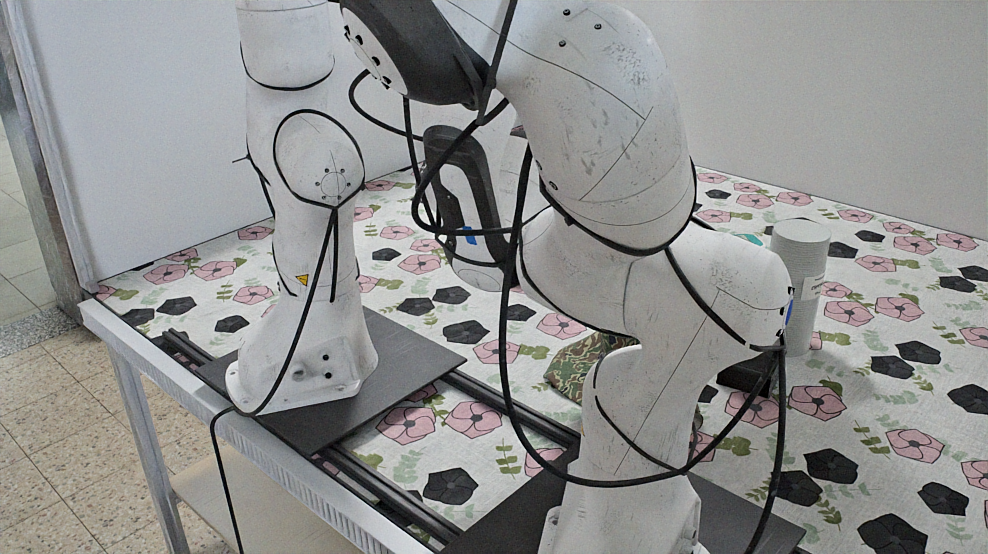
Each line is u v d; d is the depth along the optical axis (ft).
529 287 2.484
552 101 1.643
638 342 3.511
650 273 2.247
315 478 3.414
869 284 4.782
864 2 5.266
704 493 3.151
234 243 5.468
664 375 2.332
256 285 4.930
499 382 3.988
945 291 4.687
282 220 3.402
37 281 10.226
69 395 8.022
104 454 7.215
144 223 5.135
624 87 1.611
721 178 6.340
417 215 2.135
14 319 9.383
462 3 1.588
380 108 6.305
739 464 3.420
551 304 2.459
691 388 2.387
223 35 5.144
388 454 3.529
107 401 7.926
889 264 5.003
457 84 1.664
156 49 4.847
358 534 3.216
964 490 3.237
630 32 1.626
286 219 3.381
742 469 3.392
